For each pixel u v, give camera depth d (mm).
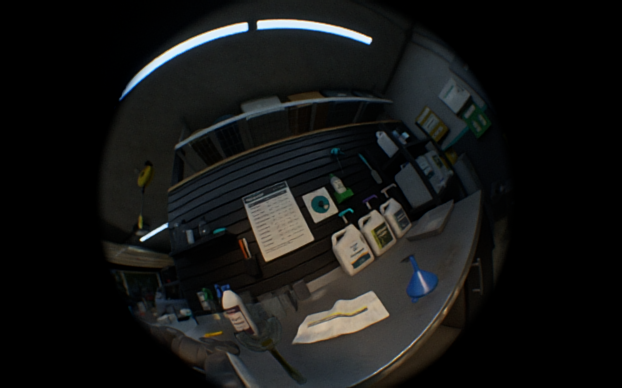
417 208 776
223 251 675
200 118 877
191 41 235
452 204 416
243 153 953
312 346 197
